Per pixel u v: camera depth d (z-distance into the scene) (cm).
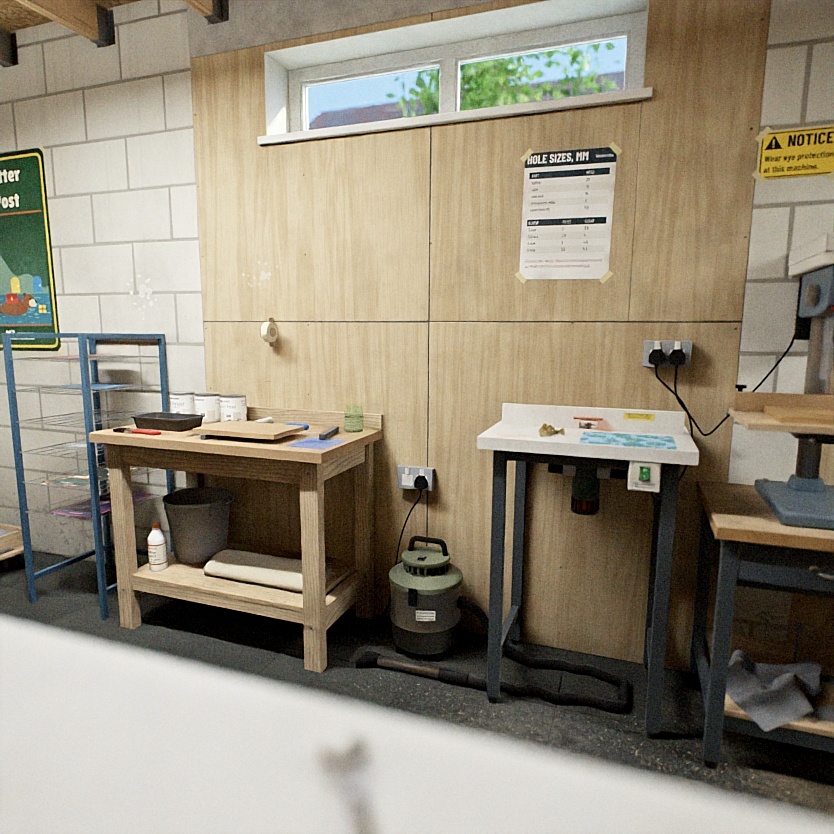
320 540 200.1
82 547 304.6
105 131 261.5
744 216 182.0
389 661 208.0
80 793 37.6
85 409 229.9
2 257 294.3
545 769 39.9
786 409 157.8
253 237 243.1
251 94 234.2
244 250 245.5
